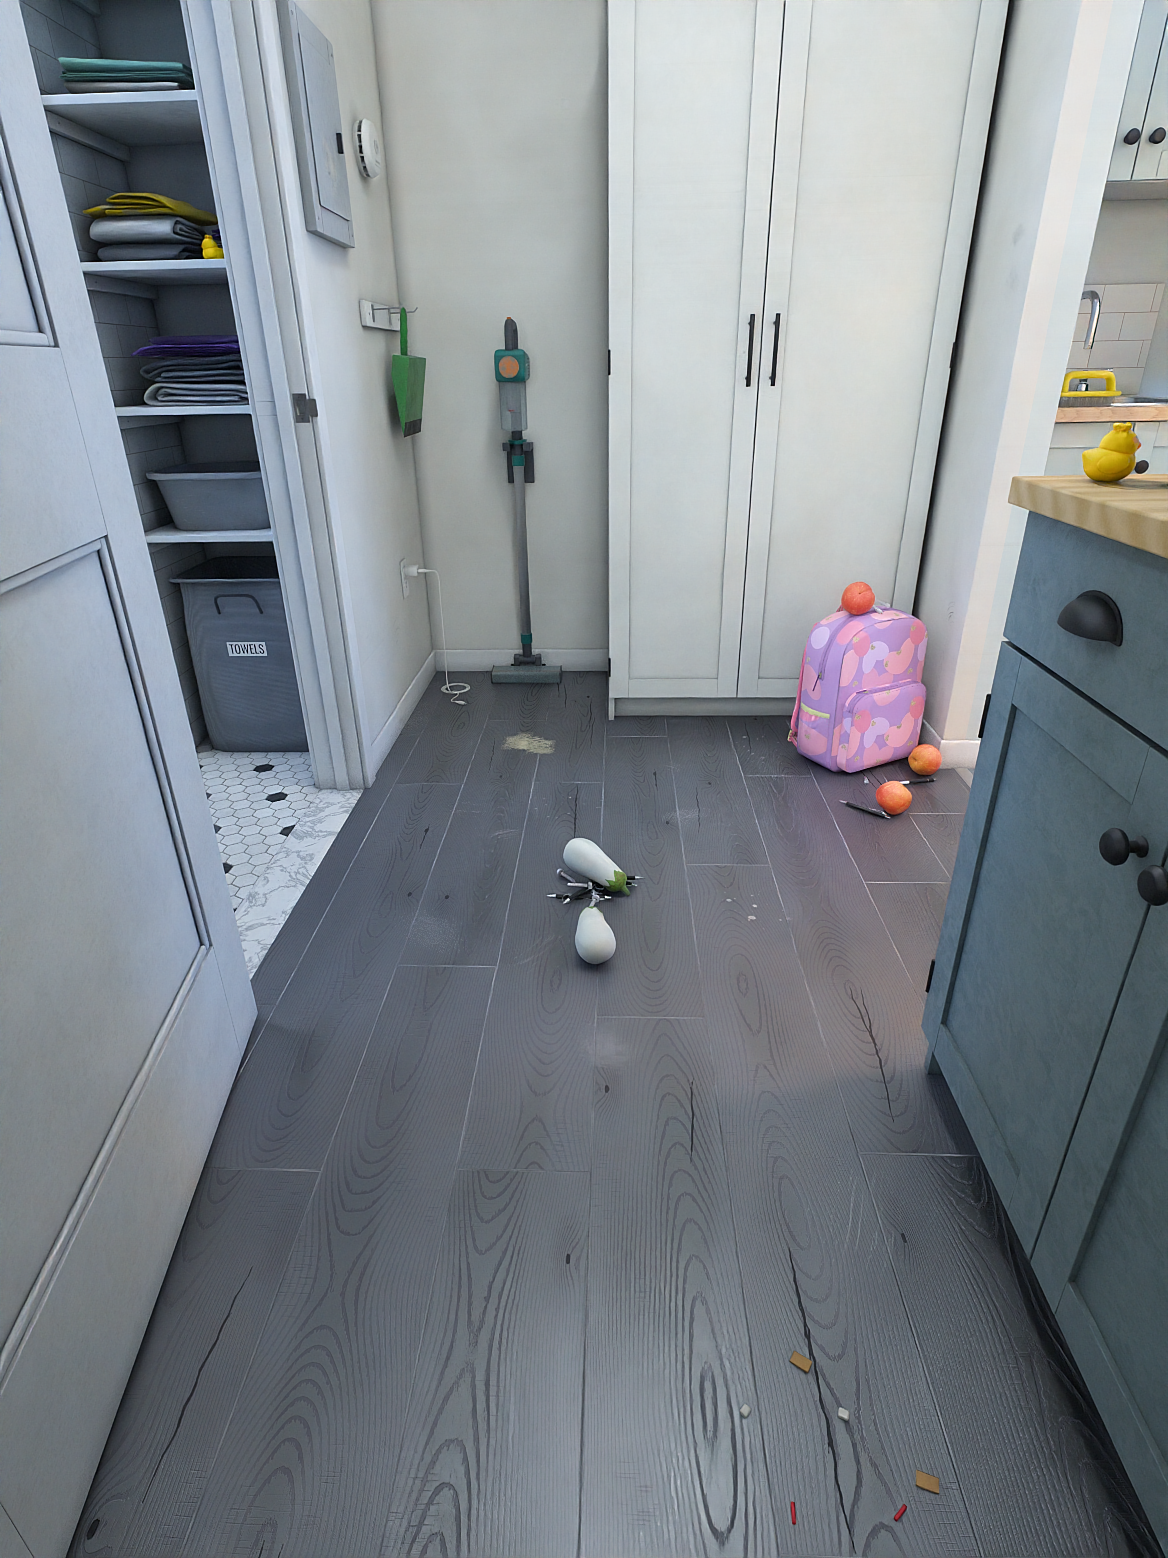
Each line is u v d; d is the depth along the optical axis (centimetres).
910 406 226.5
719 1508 83.9
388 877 189.5
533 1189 116.9
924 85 196.7
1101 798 84.5
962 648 220.5
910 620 223.6
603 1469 87.0
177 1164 110.9
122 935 101.8
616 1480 86.2
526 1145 123.5
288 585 205.5
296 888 185.6
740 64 196.4
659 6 192.5
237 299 178.9
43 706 87.4
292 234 173.9
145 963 107.6
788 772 234.3
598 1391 93.7
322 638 209.8
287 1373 96.0
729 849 197.8
